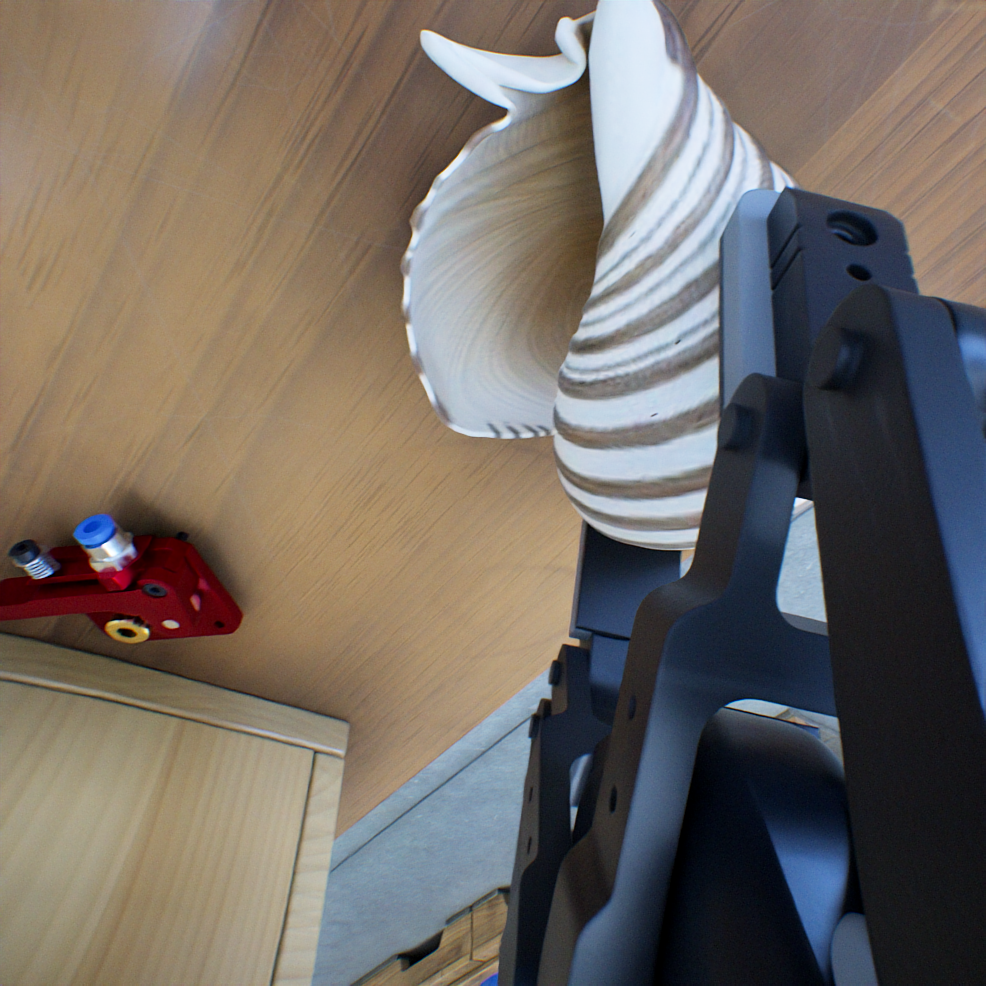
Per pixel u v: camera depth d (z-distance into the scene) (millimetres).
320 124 141
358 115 140
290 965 213
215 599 211
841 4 136
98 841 204
